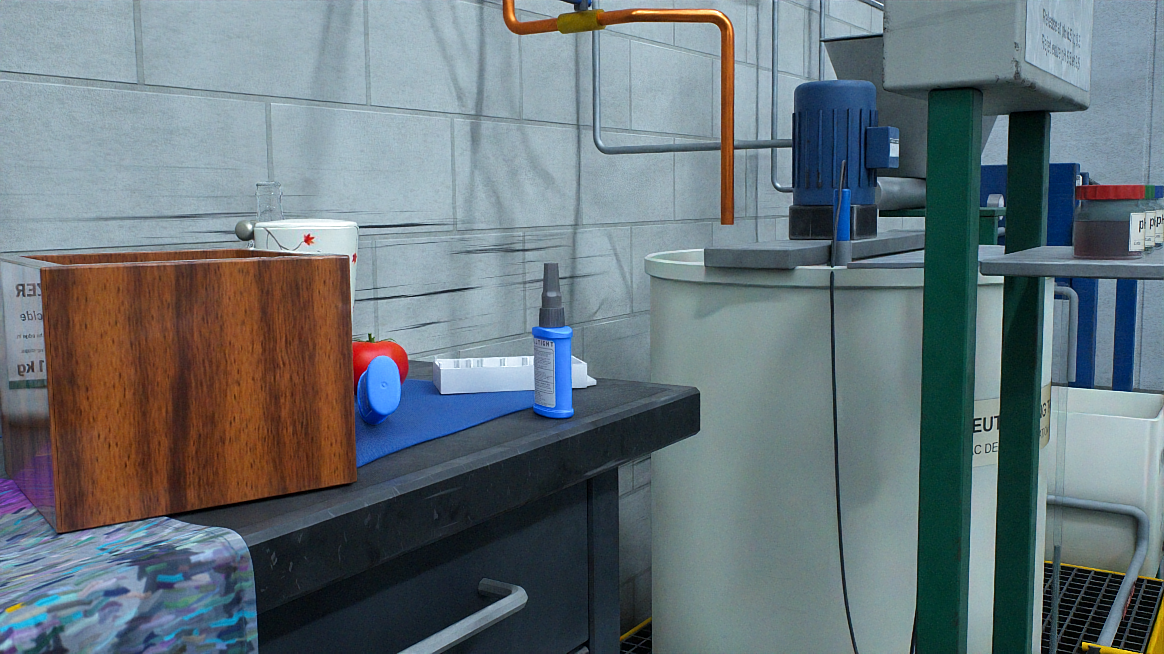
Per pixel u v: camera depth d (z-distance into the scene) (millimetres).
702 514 1737
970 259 973
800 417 1610
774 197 3006
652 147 2073
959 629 1010
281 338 559
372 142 1679
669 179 2491
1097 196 969
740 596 1693
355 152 1650
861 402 1582
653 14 1730
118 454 516
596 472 758
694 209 2604
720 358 1679
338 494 575
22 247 1222
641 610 2483
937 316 987
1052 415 2669
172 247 1387
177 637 465
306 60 1559
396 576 663
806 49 3148
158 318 522
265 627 578
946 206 973
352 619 633
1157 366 4401
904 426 1581
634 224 2368
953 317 979
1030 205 1251
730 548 1697
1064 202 2981
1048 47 1019
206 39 1414
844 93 1805
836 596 1621
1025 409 1276
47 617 418
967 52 940
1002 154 4648
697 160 2604
